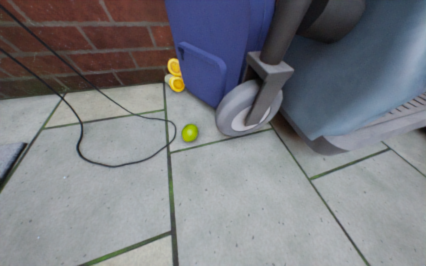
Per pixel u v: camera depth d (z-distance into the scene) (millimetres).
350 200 324
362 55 171
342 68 196
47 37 354
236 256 246
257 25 236
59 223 258
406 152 431
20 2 294
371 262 254
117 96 500
